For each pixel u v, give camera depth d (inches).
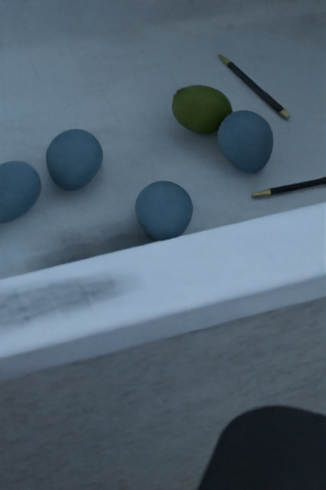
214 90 49.41
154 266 28.02
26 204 46.53
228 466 22.53
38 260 46.60
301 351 34.55
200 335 30.70
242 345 32.43
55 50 53.19
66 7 52.13
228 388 35.41
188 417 36.69
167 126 51.21
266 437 22.81
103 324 27.01
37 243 47.09
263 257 28.38
